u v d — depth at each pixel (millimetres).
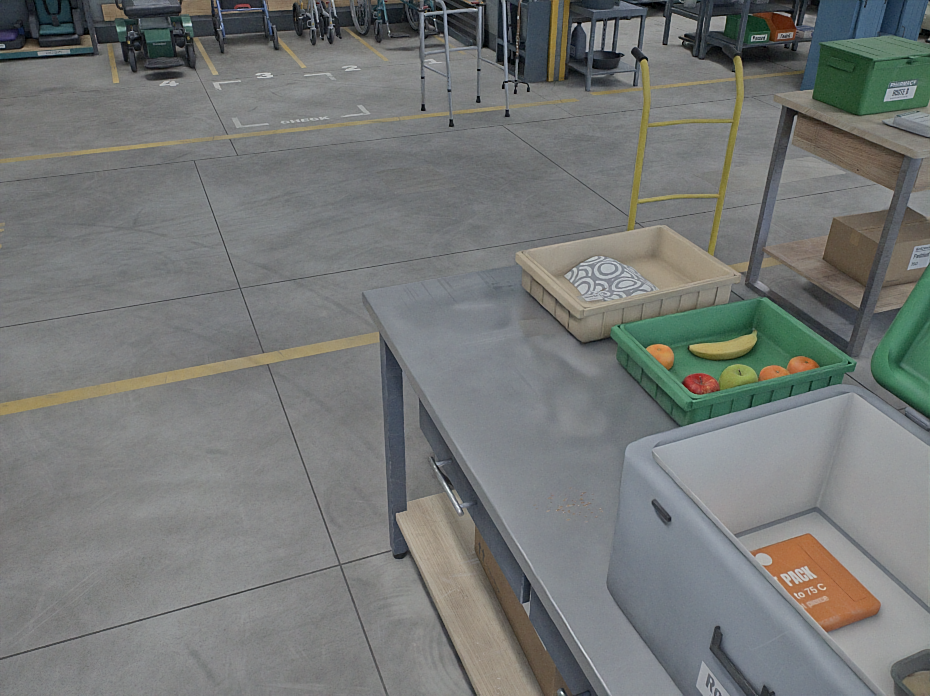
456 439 1554
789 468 1270
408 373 1763
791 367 1685
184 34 7007
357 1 8140
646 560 1119
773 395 1586
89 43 7494
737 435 1178
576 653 1182
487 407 1639
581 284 2025
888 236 3109
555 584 1262
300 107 6232
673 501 1038
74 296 3762
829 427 1257
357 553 2470
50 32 7298
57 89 6563
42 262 4042
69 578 2377
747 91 6737
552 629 1316
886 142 3002
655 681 1122
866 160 3174
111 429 2954
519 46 7015
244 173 5074
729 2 7971
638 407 1645
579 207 4688
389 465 2257
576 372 1746
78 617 2263
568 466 1493
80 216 4507
